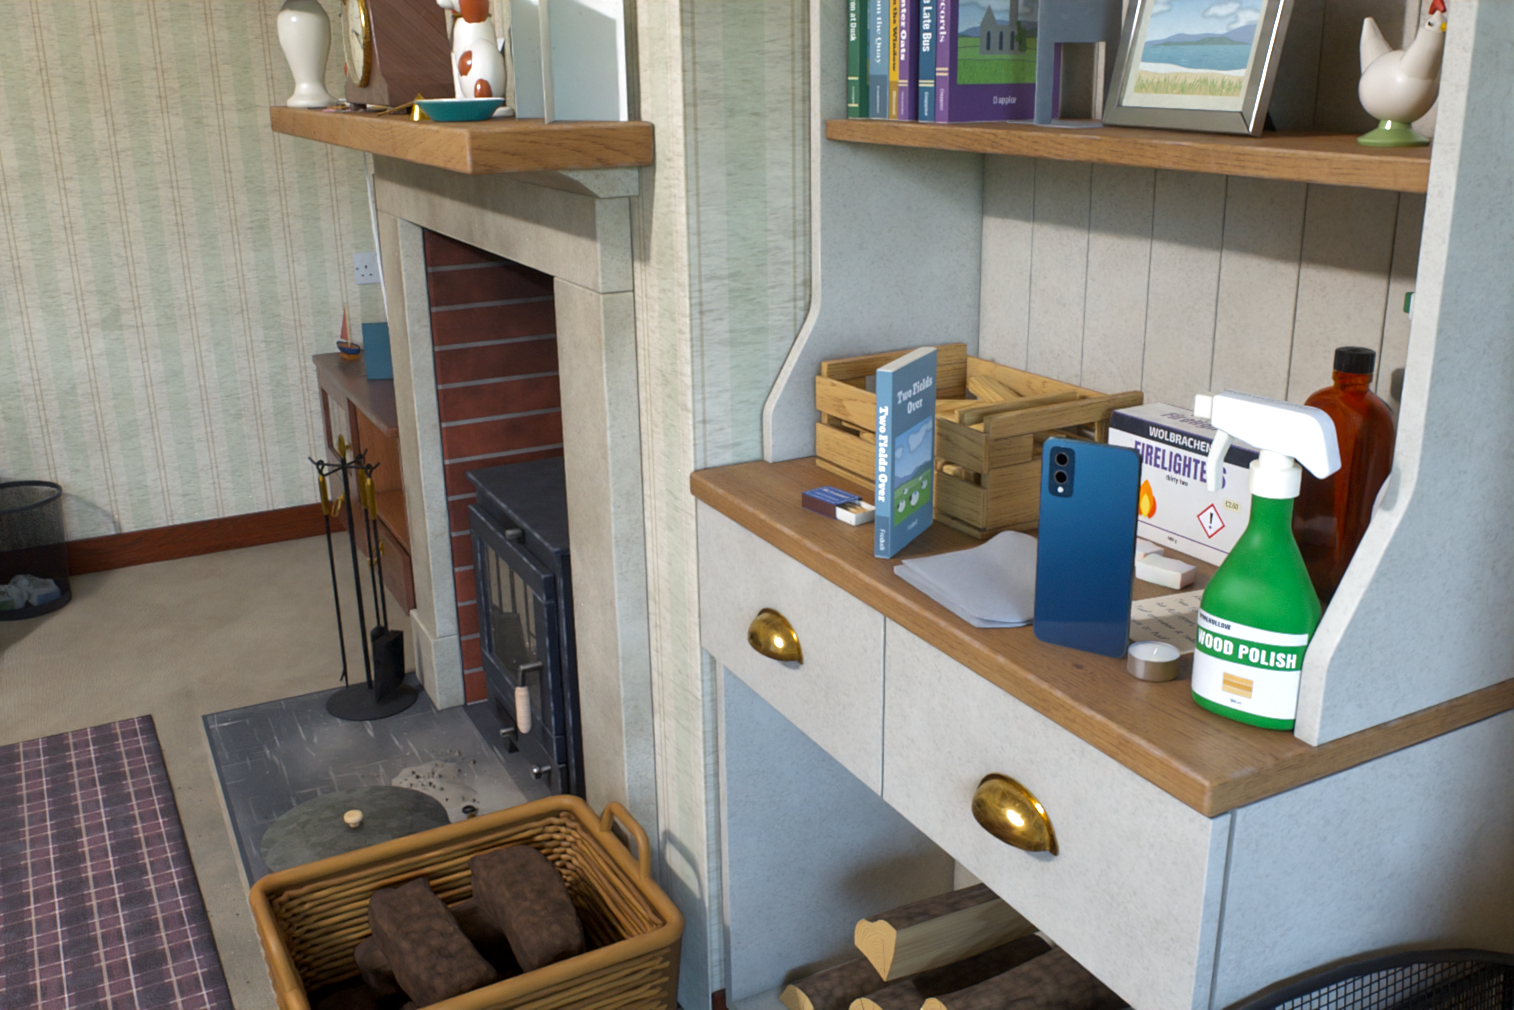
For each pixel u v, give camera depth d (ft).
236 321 11.805
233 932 6.812
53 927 6.828
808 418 5.150
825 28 4.745
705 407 5.076
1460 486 2.954
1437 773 3.220
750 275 5.013
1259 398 2.953
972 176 5.196
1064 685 3.283
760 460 5.249
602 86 5.010
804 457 5.196
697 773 5.574
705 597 5.154
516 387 8.783
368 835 6.200
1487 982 3.622
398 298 8.452
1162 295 4.465
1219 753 2.948
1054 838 3.387
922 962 4.903
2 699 9.393
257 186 11.585
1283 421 2.879
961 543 4.253
